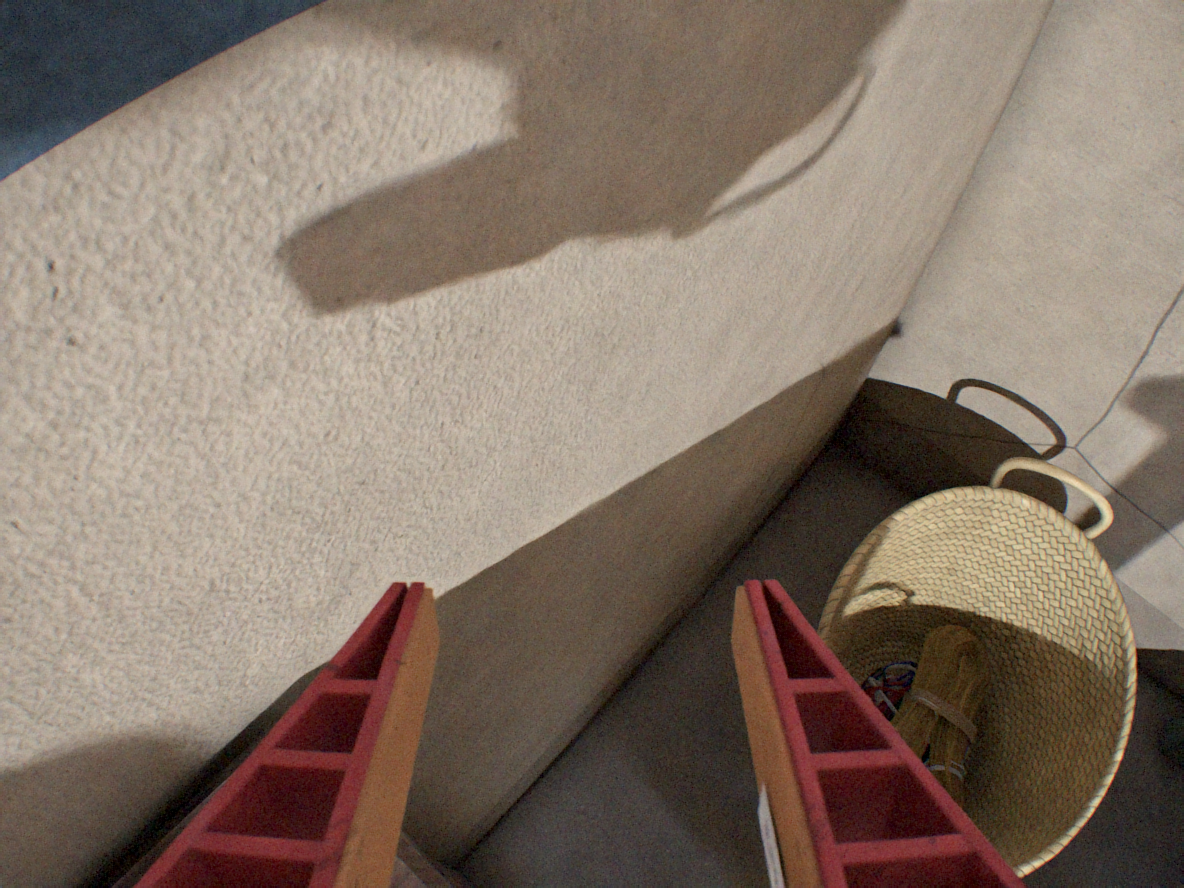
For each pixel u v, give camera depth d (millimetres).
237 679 224
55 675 158
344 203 148
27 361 112
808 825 66
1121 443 823
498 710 522
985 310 851
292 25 114
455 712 439
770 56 248
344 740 86
